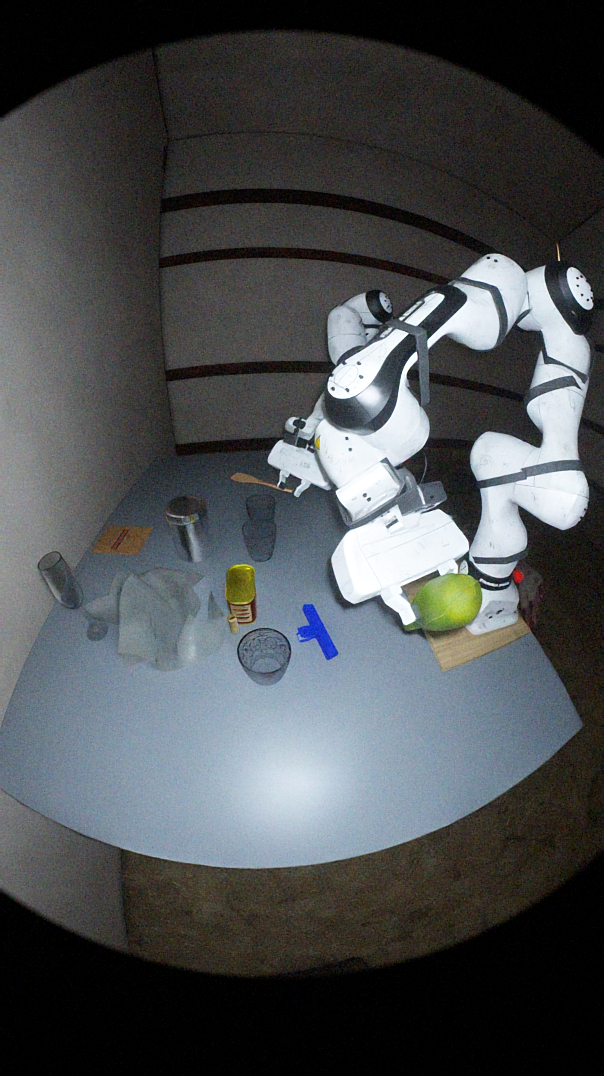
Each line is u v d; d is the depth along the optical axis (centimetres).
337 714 35.6
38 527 60.4
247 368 188.1
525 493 31.8
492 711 29.4
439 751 26.3
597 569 136.8
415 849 33.0
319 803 22.3
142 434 146.2
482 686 34.5
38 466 61.0
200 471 118.6
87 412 87.5
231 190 106.1
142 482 110.8
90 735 27.7
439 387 205.9
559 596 127.7
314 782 25.5
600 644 79.6
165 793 22.2
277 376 194.9
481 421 225.3
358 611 54.6
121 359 111.5
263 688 40.4
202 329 169.6
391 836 15.4
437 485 26.6
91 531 91.0
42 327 51.7
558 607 120.0
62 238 42.0
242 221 124.8
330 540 76.1
